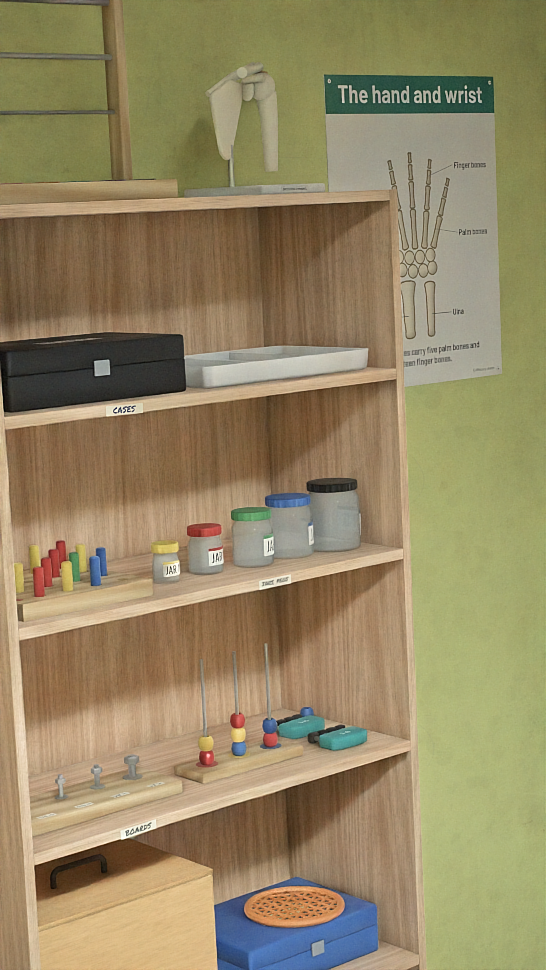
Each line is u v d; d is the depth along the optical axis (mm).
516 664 4021
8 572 2751
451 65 3759
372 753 3260
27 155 3138
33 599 2848
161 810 2994
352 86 3591
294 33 3490
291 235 3386
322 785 3516
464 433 3864
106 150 3239
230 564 3198
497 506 3945
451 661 3891
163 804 3024
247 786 3098
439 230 3771
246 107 3430
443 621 3867
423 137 3723
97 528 3270
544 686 4085
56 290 3178
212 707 3468
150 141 3298
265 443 3502
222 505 3447
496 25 3833
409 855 3359
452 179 3784
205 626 3443
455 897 3953
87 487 3250
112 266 3249
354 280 3277
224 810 3506
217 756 3213
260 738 3376
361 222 3246
